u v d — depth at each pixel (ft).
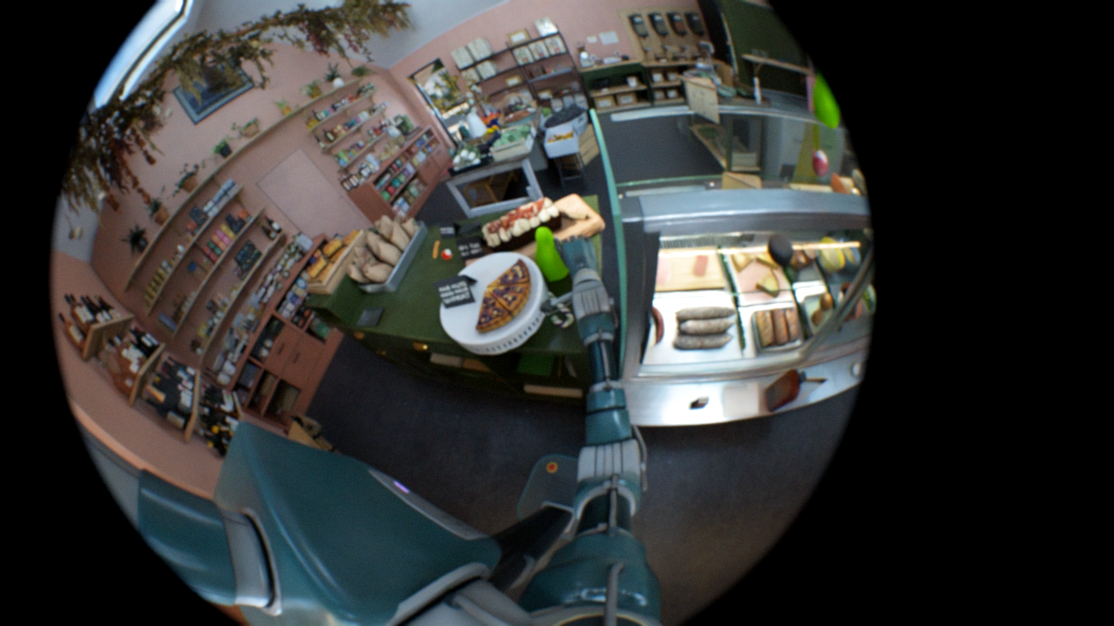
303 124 9.366
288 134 8.806
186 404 2.357
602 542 0.322
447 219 11.084
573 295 1.607
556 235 2.688
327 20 4.174
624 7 5.921
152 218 3.942
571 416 3.975
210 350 6.100
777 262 0.846
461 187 12.696
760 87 2.127
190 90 1.873
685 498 1.840
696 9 3.385
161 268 4.582
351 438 5.914
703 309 1.842
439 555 0.310
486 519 3.266
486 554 0.356
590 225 2.529
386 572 0.201
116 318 1.619
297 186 9.510
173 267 4.714
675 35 5.670
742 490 1.160
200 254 6.022
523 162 6.244
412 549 0.305
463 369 4.007
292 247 8.646
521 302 1.906
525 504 2.703
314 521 0.259
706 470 1.923
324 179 10.650
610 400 1.074
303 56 8.426
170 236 4.877
